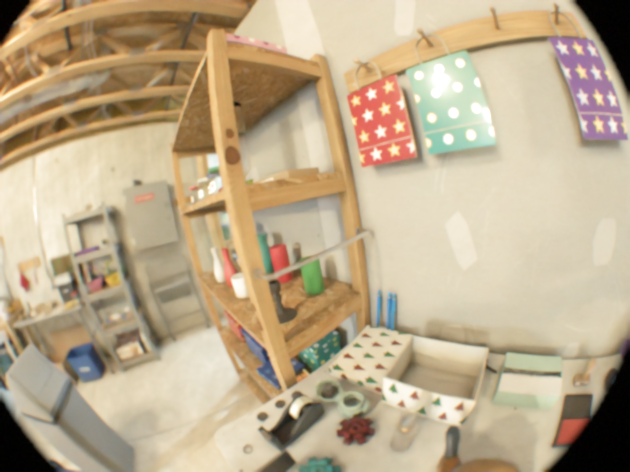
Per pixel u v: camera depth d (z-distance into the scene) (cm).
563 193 19.5
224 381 124.5
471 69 25.2
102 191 150.2
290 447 27.2
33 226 91.6
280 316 58.0
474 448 13.4
